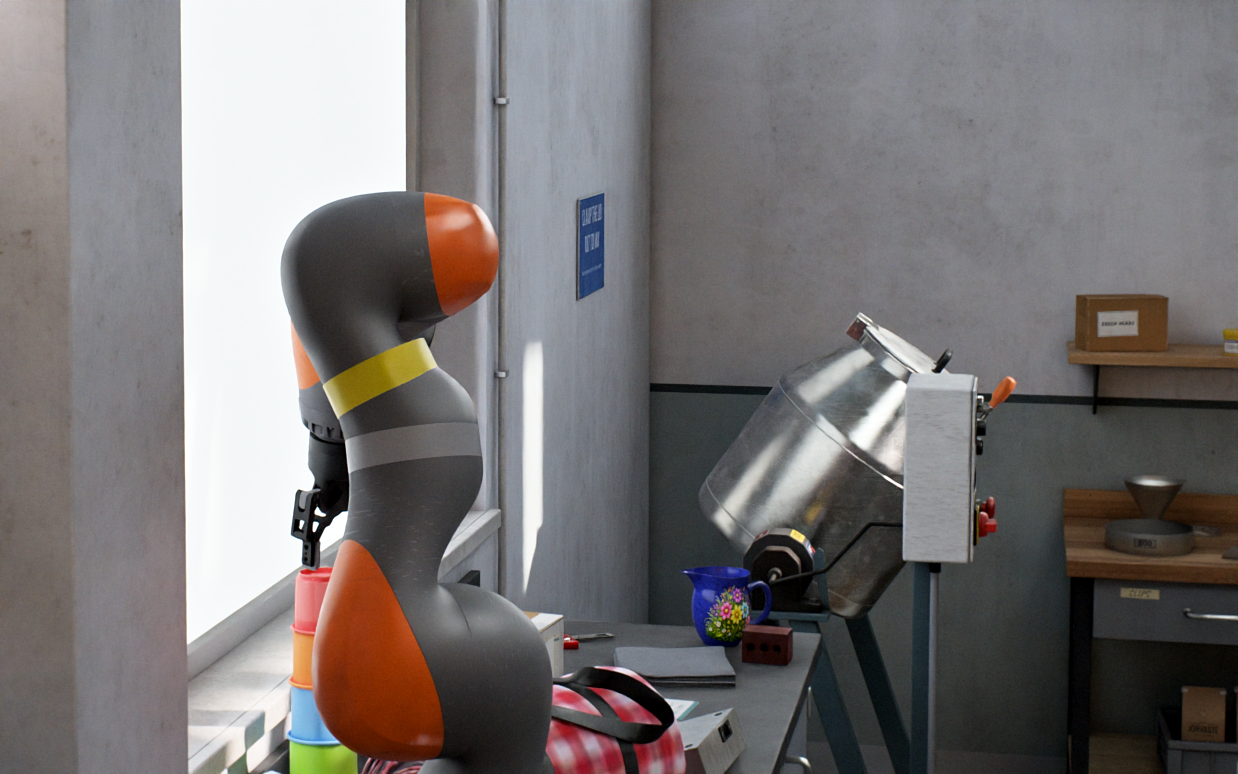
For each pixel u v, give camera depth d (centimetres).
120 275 227.7
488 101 436.7
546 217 491.4
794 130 617.4
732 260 623.8
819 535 470.4
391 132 425.4
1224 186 594.4
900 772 525.5
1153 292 600.3
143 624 235.4
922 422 424.6
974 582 616.1
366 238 242.2
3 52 215.7
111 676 227.4
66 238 215.7
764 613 409.0
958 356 612.5
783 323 622.1
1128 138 598.7
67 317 216.3
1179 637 553.3
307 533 287.6
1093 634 557.7
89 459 221.0
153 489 237.5
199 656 324.7
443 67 436.2
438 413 239.9
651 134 626.0
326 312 241.6
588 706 294.2
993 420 611.8
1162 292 599.8
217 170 334.4
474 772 238.1
